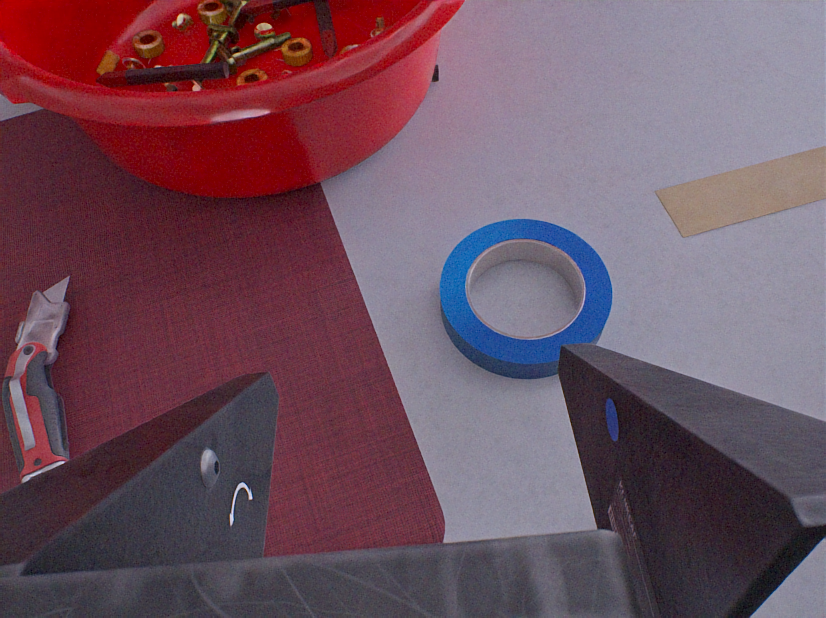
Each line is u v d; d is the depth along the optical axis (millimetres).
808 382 429
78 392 455
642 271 480
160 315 483
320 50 617
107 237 523
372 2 652
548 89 581
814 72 573
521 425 426
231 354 463
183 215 530
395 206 524
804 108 552
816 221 493
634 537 104
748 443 71
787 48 591
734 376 434
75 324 483
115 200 543
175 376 457
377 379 447
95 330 480
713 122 550
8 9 493
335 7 654
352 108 461
